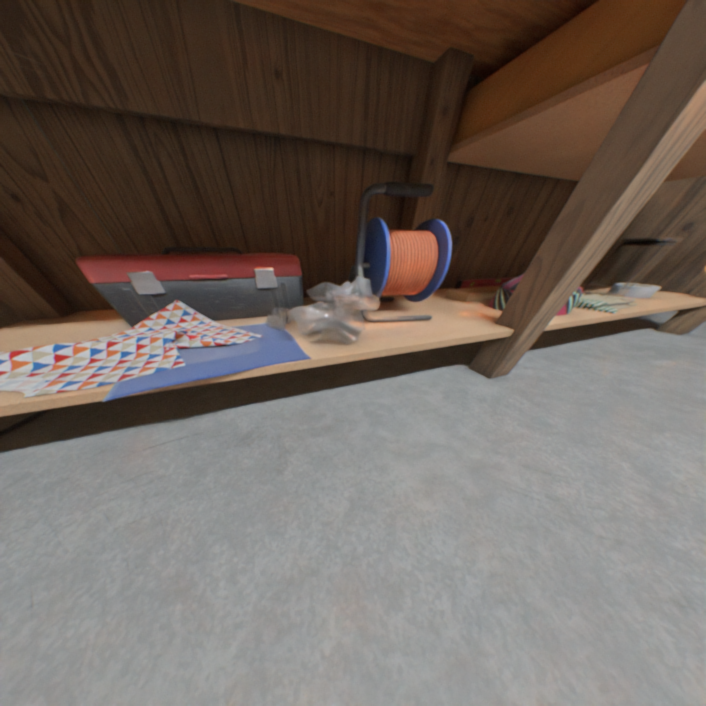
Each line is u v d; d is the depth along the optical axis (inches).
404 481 12.42
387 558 9.33
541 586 8.57
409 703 6.36
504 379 22.19
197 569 8.99
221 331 17.79
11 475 12.67
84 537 9.97
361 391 20.25
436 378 22.32
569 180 32.93
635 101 10.70
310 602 8.16
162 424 16.38
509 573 8.91
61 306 21.69
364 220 16.61
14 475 12.67
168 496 11.63
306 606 8.07
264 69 16.57
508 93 17.34
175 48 14.87
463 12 15.07
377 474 12.80
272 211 24.04
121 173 18.94
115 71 14.74
